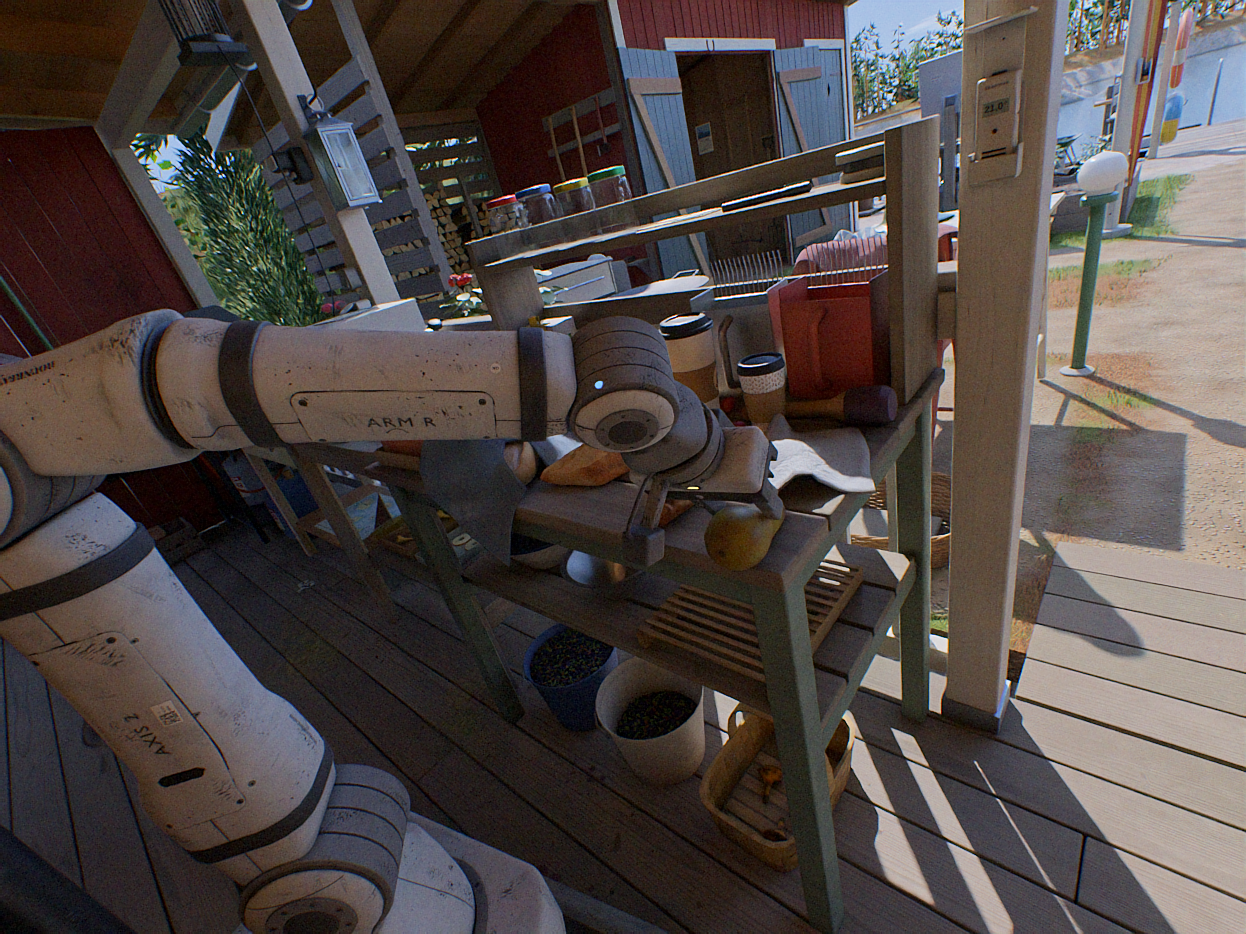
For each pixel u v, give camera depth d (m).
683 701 1.246
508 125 4.933
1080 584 1.379
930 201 0.727
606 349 0.340
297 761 0.429
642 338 0.348
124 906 1.236
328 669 1.813
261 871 0.430
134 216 2.835
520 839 1.153
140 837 1.398
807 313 0.804
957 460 0.894
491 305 1.236
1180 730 1.029
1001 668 1.046
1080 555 1.464
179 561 2.937
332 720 1.598
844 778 1.057
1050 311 3.092
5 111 2.484
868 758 1.127
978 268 0.750
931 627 1.377
